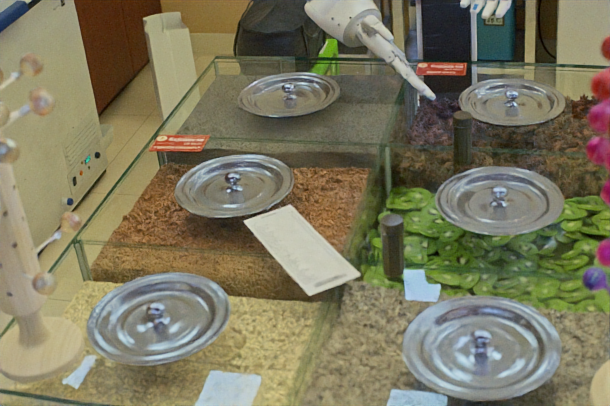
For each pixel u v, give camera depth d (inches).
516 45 145.50
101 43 144.78
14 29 107.32
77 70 122.98
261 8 110.53
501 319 45.19
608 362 40.58
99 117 151.37
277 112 65.85
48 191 117.69
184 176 59.19
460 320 45.47
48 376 43.82
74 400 42.58
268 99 68.53
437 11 78.71
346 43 62.08
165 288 49.74
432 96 57.66
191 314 47.76
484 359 42.77
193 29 168.15
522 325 44.55
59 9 117.18
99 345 45.67
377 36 59.42
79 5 136.93
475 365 42.54
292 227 53.22
